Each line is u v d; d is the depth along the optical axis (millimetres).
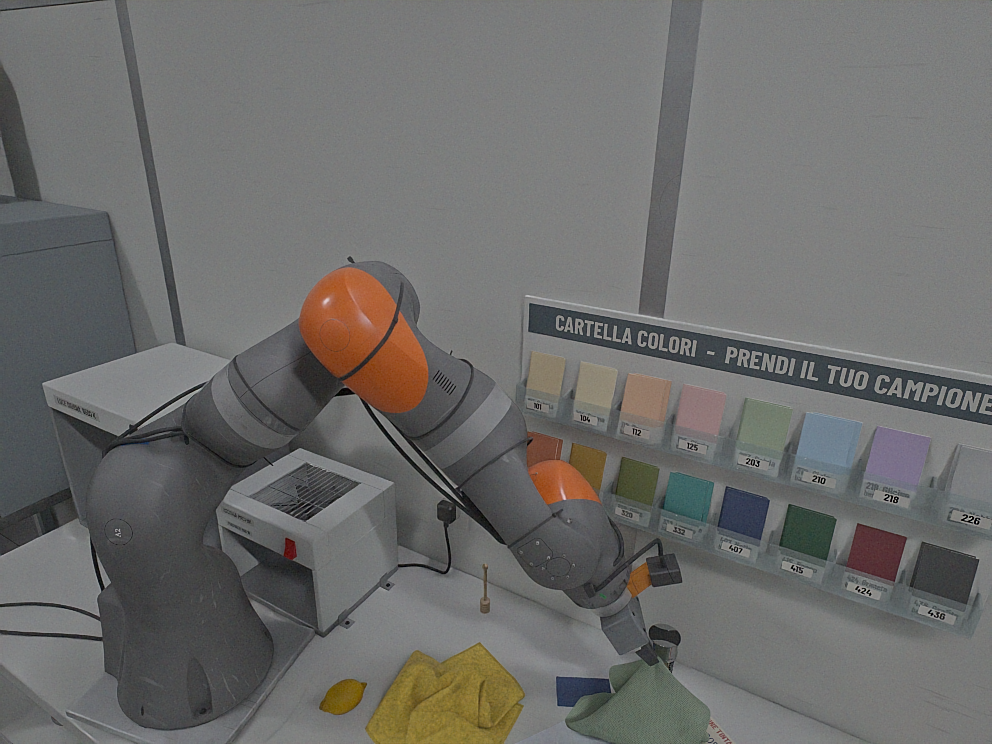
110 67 1404
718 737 995
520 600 1265
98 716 993
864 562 891
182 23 1252
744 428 914
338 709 999
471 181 1038
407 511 1375
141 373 1386
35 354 1503
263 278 1370
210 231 1410
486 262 1073
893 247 773
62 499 1629
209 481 925
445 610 1236
